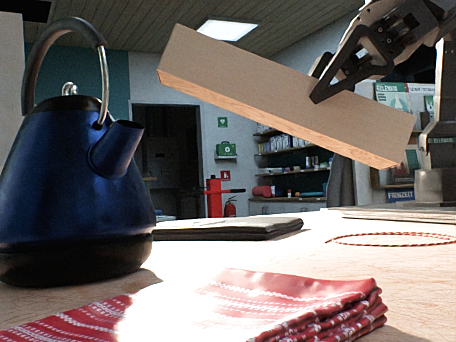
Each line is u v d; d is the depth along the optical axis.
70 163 0.494
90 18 5.029
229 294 0.344
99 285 0.481
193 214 7.972
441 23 0.499
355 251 0.620
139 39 5.760
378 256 0.572
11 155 0.518
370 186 2.714
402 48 0.463
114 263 0.495
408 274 0.458
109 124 0.544
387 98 2.775
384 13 0.488
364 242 0.708
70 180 0.487
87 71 5.978
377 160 0.484
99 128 0.524
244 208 6.703
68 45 5.881
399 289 0.397
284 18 5.317
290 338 0.235
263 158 6.677
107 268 0.492
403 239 0.726
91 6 4.720
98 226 0.481
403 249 0.622
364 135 0.470
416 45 0.480
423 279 0.433
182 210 8.348
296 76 0.474
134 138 0.486
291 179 6.352
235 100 0.469
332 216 1.267
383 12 0.488
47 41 0.589
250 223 0.836
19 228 0.473
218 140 6.619
